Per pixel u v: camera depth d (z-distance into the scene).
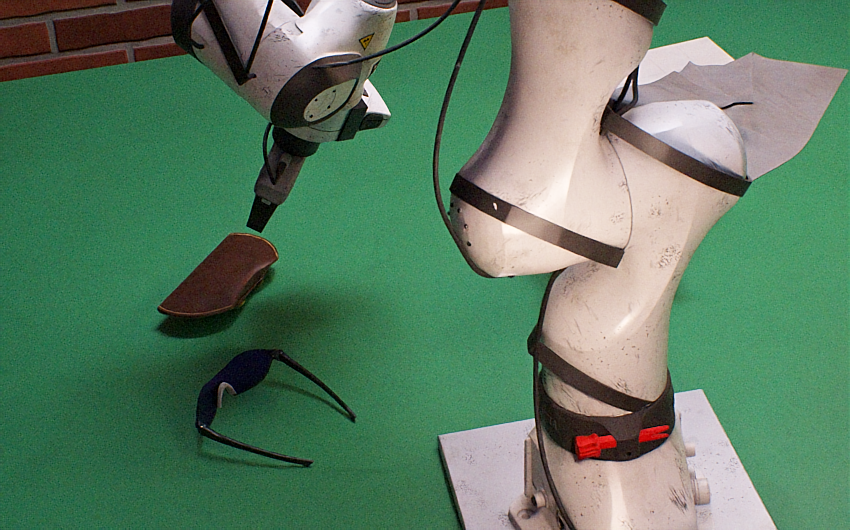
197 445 1.640
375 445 1.618
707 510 1.464
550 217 1.251
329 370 1.730
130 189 2.097
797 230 1.888
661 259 1.317
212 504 1.562
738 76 2.220
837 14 2.368
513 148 1.252
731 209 1.939
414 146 2.133
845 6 2.389
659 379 1.387
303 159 1.694
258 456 1.618
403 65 2.341
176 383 1.732
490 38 2.394
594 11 1.207
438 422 1.641
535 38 1.230
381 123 1.709
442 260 1.895
